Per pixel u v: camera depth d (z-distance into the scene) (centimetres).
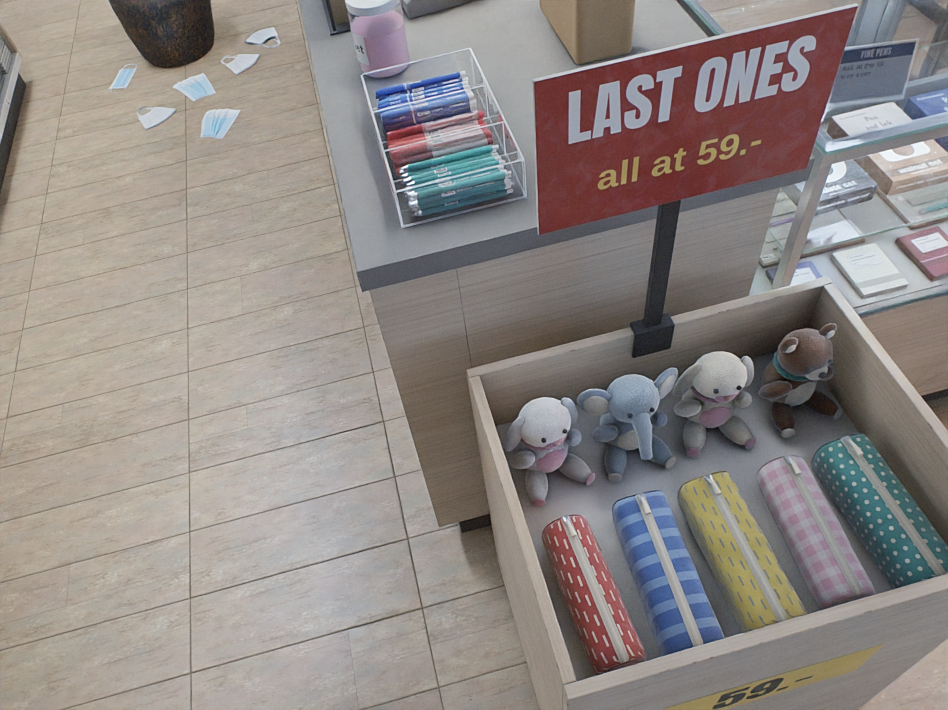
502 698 149.6
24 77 322.2
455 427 134.5
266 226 245.3
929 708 140.6
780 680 98.1
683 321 108.5
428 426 132.2
